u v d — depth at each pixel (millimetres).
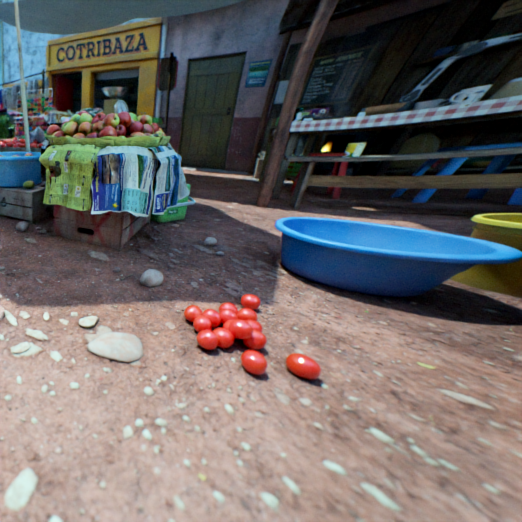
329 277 1053
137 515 428
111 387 678
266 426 558
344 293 1029
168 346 806
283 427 555
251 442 528
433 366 727
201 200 2610
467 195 2452
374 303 973
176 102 5177
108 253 1471
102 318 951
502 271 1037
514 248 934
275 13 4040
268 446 522
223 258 1365
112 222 1475
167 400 630
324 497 460
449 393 656
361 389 647
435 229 1723
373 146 3602
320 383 654
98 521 423
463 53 2219
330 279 1053
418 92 2339
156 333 860
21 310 1008
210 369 709
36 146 2652
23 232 1798
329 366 707
